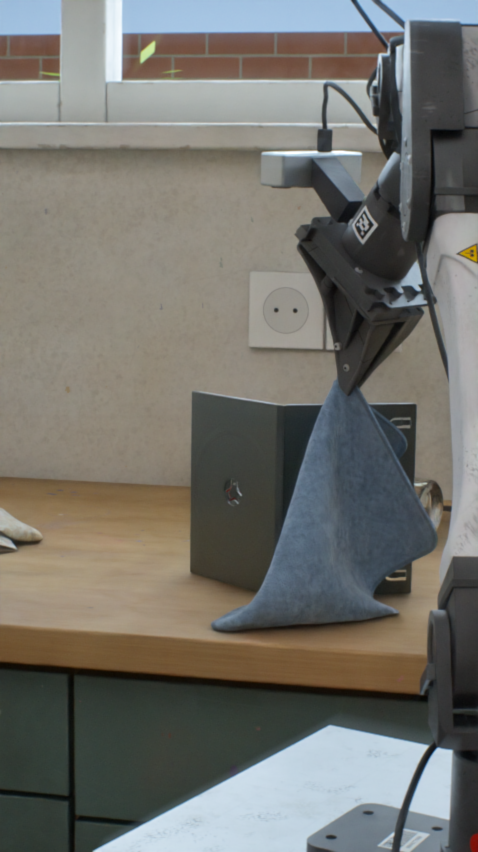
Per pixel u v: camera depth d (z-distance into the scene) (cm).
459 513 79.3
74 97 193.3
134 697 122.6
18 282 183.2
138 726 122.8
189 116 190.8
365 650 116.4
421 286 122.1
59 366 183.5
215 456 135.5
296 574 120.5
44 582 135.3
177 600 130.0
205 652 118.7
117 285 180.8
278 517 130.1
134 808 123.8
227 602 129.6
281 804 88.5
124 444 183.1
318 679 117.1
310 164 123.3
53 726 124.3
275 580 120.1
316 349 176.3
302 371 177.7
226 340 179.0
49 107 194.2
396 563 129.7
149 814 123.6
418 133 87.0
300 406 129.0
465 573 77.1
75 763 124.4
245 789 90.7
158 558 145.0
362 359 122.2
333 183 122.3
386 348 122.9
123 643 119.9
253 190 176.1
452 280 84.7
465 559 77.4
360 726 119.1
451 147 87.0
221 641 118.4
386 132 113.1
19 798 125.8
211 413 135.5
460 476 81.2
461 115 87.2
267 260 176.9
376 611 124.4
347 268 119.1
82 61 192.5
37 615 124.6
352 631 121.4
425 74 87.8
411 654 115.6
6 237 182.8
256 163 175.7
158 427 182.0
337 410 126.0
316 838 81.2
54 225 181.4
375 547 129.4
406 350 175.0
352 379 124.2
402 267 119.6
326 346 175.9
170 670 119.4
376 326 119.2
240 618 120.1
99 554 146.3
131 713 122.8
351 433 126.7
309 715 119.9
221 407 134.4
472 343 82.7
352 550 128.6
